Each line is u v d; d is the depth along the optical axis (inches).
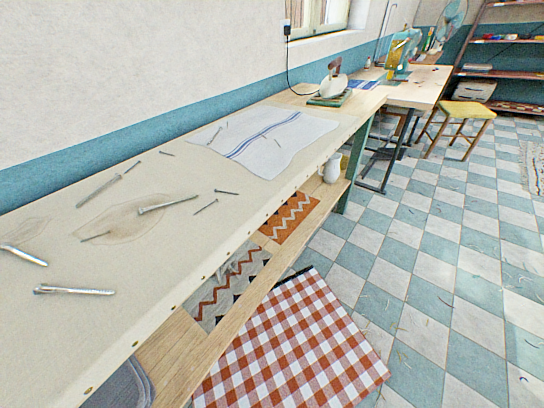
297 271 47.86
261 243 38.60
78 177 22.03
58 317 11.01
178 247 14.00
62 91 18.65
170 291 11.73
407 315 39.63
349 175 50.63
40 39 16.56
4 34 15.19
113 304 11.35
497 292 41.74
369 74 66.43
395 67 54.14
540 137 86.42
